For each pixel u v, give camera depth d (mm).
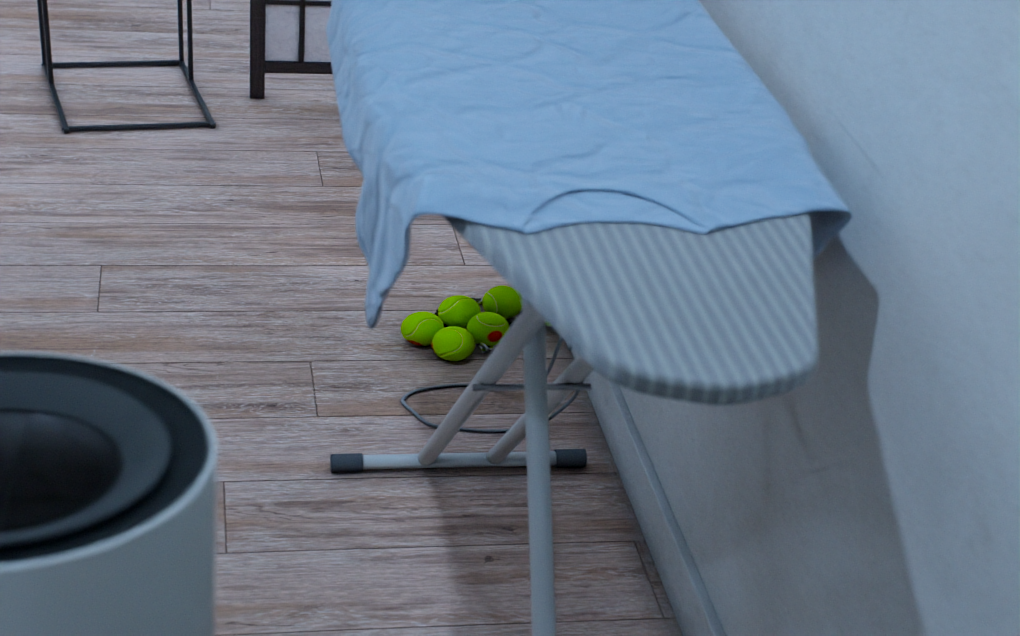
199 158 3479
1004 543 1407
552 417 2667
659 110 1744
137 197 3300
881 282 1641
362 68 1812
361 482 2517
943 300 1509
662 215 1533
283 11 3669
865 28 1678
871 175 1663
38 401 1084
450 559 2371
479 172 1576
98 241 3128
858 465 1703
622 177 1593
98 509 985
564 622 2271
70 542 960
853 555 1721
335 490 2495
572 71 1826
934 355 1528
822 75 1789
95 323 2869
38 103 3660
